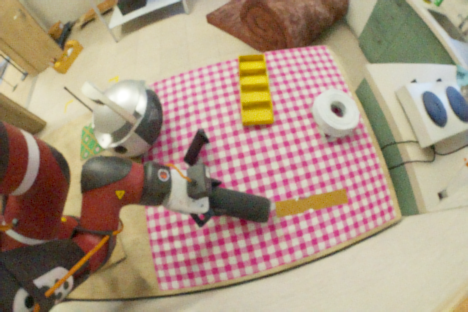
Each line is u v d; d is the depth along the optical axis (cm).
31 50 153.6
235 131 65.4
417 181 54.8
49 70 194.9
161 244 56.1
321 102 62.0
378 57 156.2
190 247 56.0
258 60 73.1
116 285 52.0
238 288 51.8
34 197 22.0
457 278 15.5
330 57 74.7
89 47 198.5
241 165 62.4
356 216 57.8
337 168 62.0
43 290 12.1
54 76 189.3
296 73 71.9
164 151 63.9
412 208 59.1
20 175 16.2
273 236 56.8
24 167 16.8
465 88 59.9
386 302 20.7
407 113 59.3
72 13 203.2
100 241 28.1
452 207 40.3
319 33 159.8
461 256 19.1
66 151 65.0
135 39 193.8
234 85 70.3
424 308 15.0
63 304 44.8
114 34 201.1
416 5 88.2
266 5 125.2
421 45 102.8
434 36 87.9
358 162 62.4
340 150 63.6
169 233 57.0
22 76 197.6
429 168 55.6
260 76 70.9
